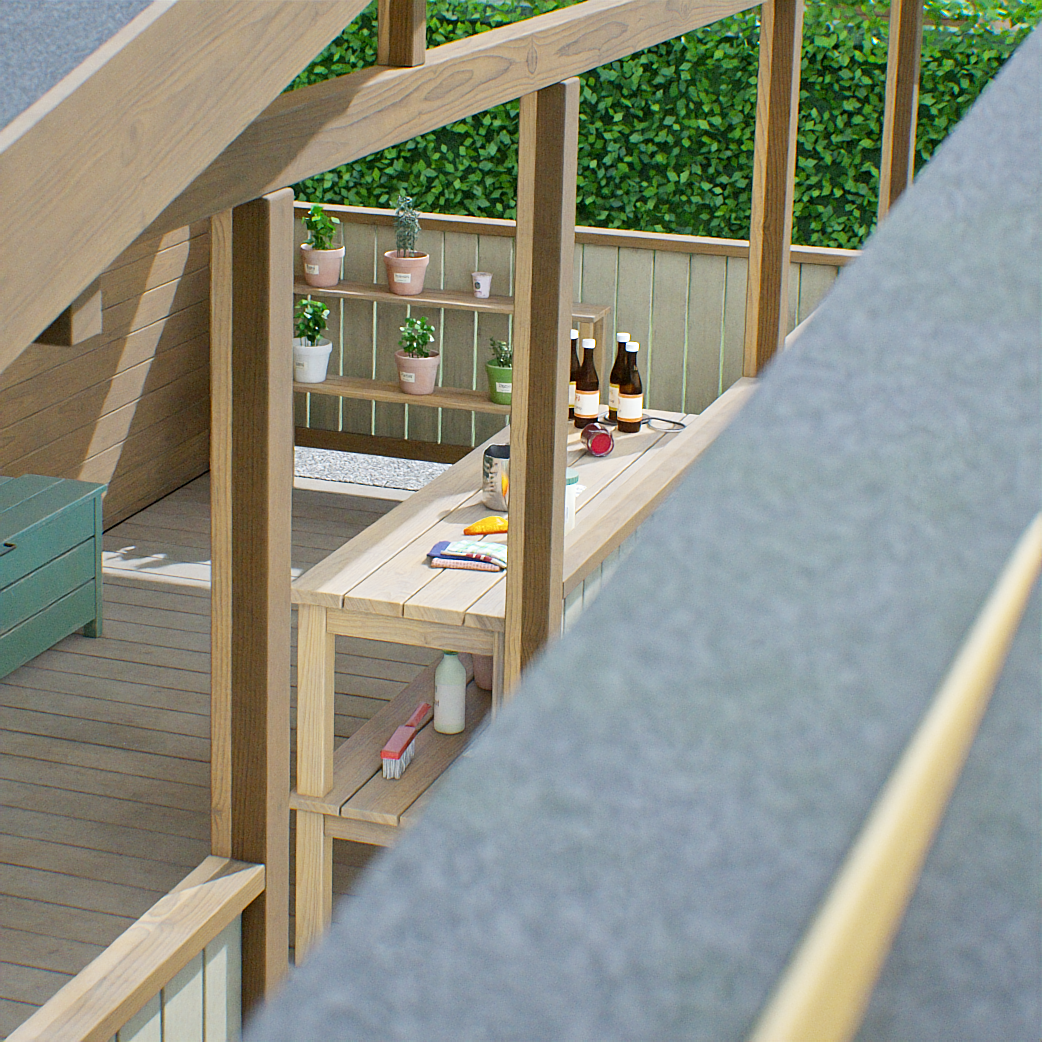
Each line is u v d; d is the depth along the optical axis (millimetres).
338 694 7315
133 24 2794
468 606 5392
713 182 13121
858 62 12746
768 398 1012
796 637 806
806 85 12856
